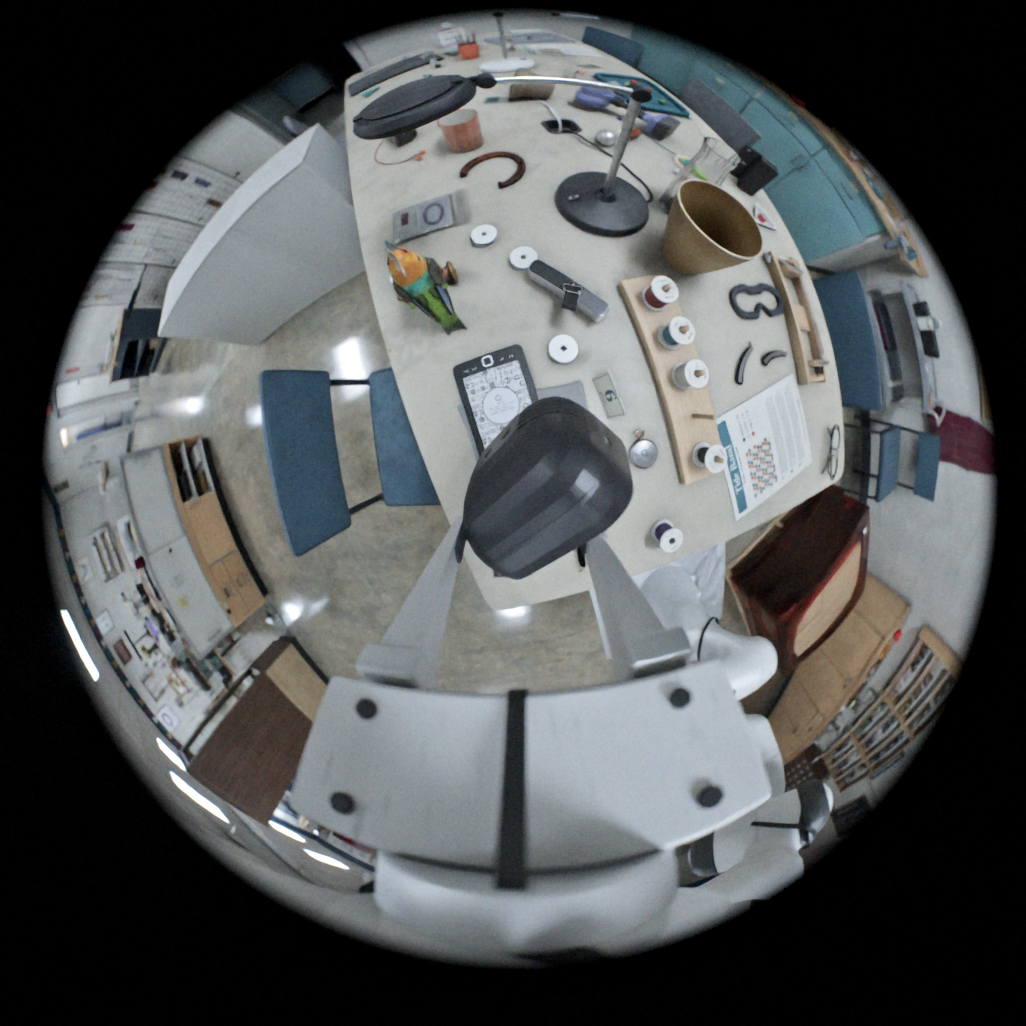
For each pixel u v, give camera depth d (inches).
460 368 16.30
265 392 14.73
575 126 9.17
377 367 44.36
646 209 11.51
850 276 7.48
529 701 2.14
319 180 12.88
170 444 35.36
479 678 64.17
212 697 103.02
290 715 50.27
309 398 19.32
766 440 16.03
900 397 17.12
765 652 12.11
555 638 58.01
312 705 61.04
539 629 57.46
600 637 57.34
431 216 13.14
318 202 16.64
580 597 54.37
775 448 16.09
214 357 43.83
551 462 4.29
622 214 11.83
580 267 14.19
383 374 27.14
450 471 18.53
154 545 26.20
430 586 4.15
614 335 15.38
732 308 13.68
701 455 15.51
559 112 8.40
